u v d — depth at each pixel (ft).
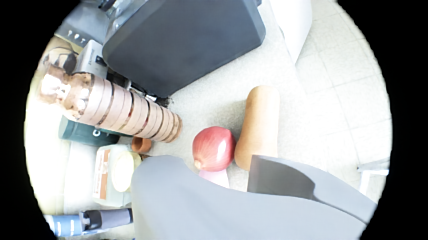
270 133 0.687
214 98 1.062
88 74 0.658
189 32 0.778
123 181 0.849
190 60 0.946
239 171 0.862
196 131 1.080
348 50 3.140
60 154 1.382
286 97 0.818
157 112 0.964
